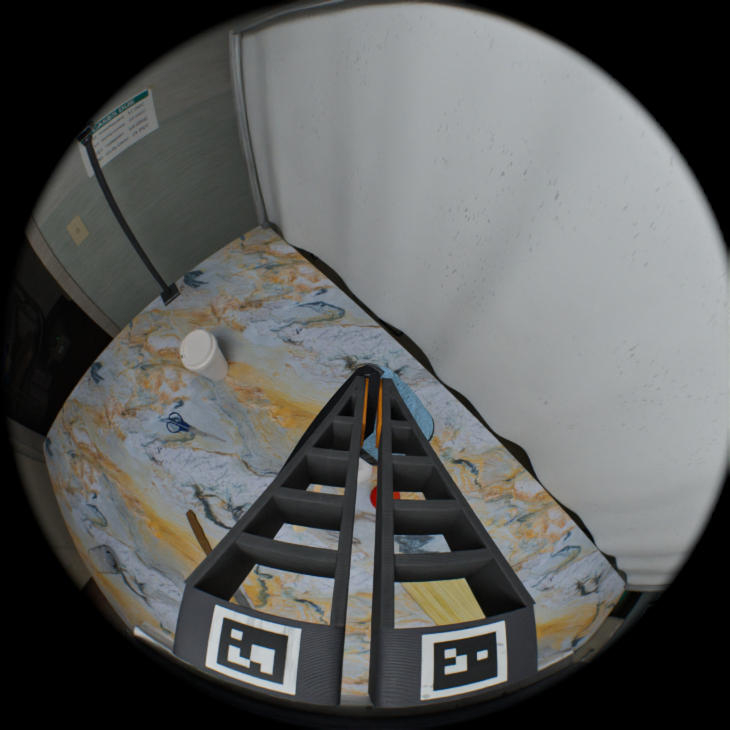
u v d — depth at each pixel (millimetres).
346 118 317
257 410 573
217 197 901
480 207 296
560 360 342
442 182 306
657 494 237
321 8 109
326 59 226
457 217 334
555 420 415
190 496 475
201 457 515
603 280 217
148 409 538
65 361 1326
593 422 349
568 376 340
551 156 172
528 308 327
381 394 105
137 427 515
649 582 253
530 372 409
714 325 94
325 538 478
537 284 291
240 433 548
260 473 520
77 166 243
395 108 248
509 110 166
